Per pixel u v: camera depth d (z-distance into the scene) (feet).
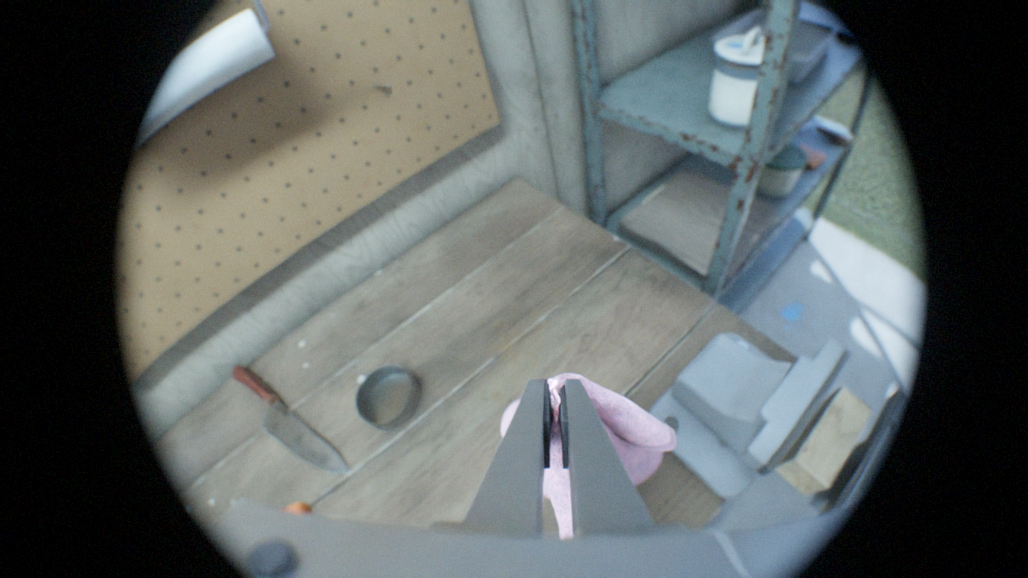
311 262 1.947
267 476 1.528
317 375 1.836
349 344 1.920
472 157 2.238
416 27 1.548
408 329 1.894
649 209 3.313
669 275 1.754
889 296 4.097
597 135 2.668
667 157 3.701
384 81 1.601
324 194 1.715
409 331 1.884
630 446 0.676
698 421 1.277
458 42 1.706
